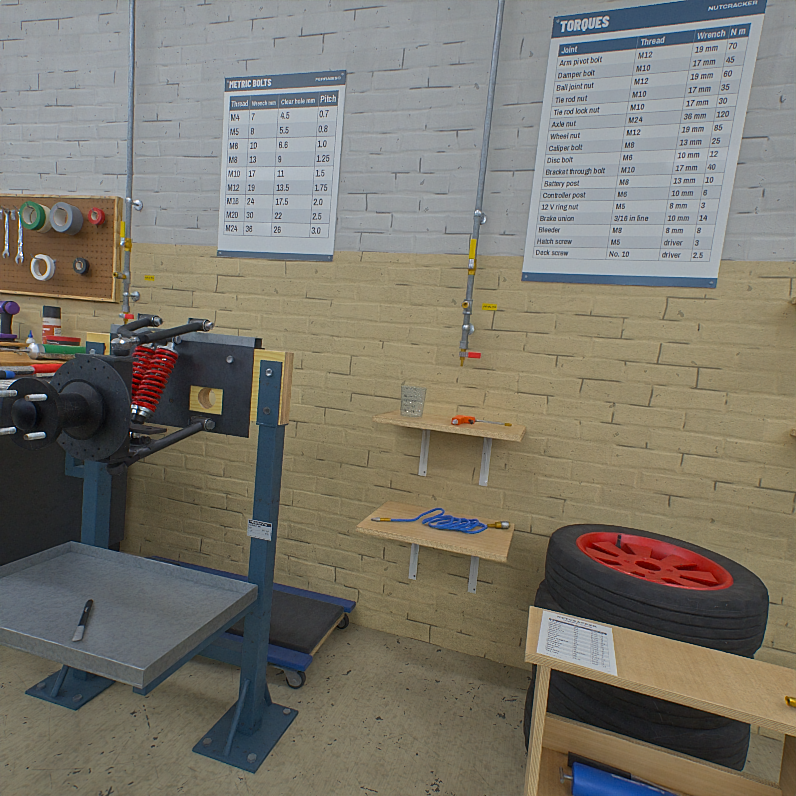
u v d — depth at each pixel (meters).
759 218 1.494
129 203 2.075
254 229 1.975
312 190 1.893
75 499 1.970
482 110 1.701
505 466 1.750
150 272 2.135
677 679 0.940
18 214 2.249
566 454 1.688
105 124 2.152
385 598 1.913
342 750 1.348
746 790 1.041
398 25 1.766
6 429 0.963
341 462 1.932
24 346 2.191
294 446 1.988
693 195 1.534
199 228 2.052
